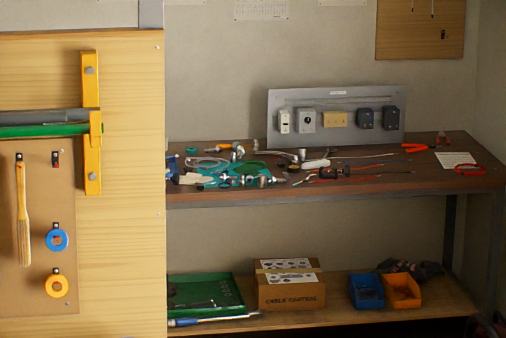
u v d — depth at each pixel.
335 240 5.840
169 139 5.544
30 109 2.942
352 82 5.610
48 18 5.281
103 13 5.316
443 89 5.697
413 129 5.733
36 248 3.121
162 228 3.180
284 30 5.480
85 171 3.057
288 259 5.641
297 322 5.317
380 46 5.561
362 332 5.722
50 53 2.989
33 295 3.159
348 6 5.496
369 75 5.614
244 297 5.545
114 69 3.029
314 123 5.385
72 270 3.156
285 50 5.509
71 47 2.994
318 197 5.056
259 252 5.791
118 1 5.309
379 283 5.513
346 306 5.470
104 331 3.242
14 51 2.972
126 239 3.172
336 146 5.499
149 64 3.041
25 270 3.134
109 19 5.329
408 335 5.697
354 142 5.518
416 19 5.550
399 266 5.754
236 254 5.774
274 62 5.517
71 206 3.102
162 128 3.097
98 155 3.050
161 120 3.090
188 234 5.702
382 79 5.630
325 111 5.433
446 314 5.412
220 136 5.581
